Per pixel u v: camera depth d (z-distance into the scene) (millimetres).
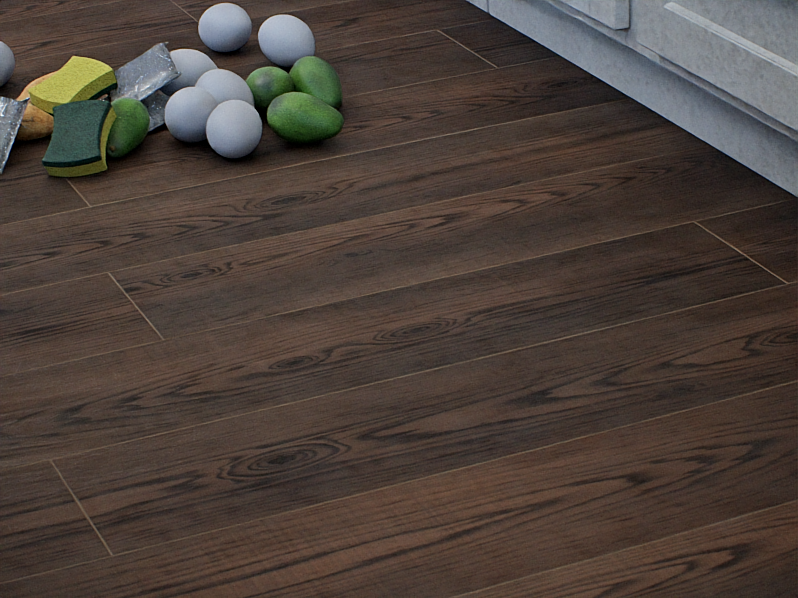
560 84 2809
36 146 2705
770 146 2474
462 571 1786
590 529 1834
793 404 2011
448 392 2068
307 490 1916
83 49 3035
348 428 2014
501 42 2969
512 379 2085
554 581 1765
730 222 2391
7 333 2229
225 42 2954
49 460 1987
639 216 2417
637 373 2083
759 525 1824
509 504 1878
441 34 3011
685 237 2361
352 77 2871
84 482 1947
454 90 2808
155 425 2037
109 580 1798
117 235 2442
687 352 2117
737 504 1857
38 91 2731
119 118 2643
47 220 2491
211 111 2647
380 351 2152
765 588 1738
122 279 2335
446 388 2076
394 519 1865
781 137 2449
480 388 2072
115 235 2442
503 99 2769
